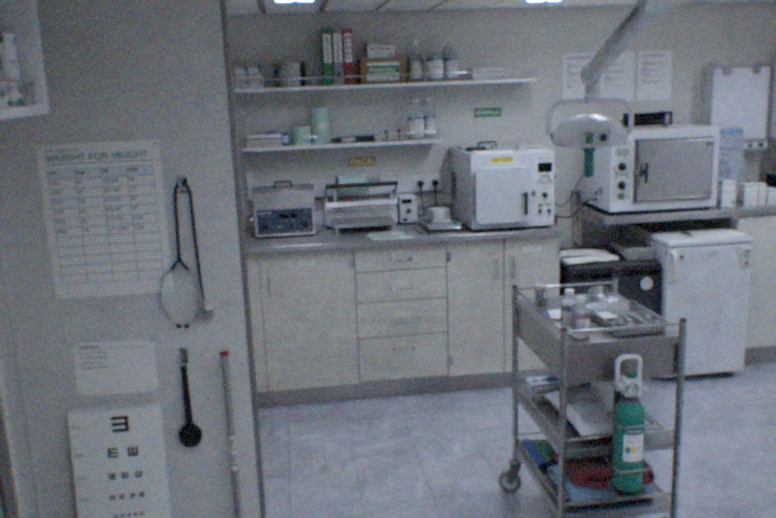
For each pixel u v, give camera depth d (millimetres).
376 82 4430
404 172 4786
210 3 1986
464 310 4409
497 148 4480
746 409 4186
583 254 4597
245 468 2266
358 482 3574
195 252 2084
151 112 2024
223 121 2052
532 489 3460
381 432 4070
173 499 2247
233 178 2086
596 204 4671
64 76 1978
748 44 4895
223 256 2127
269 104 4597
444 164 4808
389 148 4743
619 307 3034
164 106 2025
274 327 4287
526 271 4407
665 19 4794
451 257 4333
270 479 3630
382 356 4404
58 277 2079
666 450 3769
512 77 4748
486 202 4263
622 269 4387
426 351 4431
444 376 4548
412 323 4385
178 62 2006
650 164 4428
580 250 4640
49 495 2207
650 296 4453
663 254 4439
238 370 2201
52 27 1950
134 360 2155
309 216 4370
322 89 4364
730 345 4552
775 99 4825
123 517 2199
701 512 3235
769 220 4590
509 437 3962
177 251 2076
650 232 4623
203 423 2221
